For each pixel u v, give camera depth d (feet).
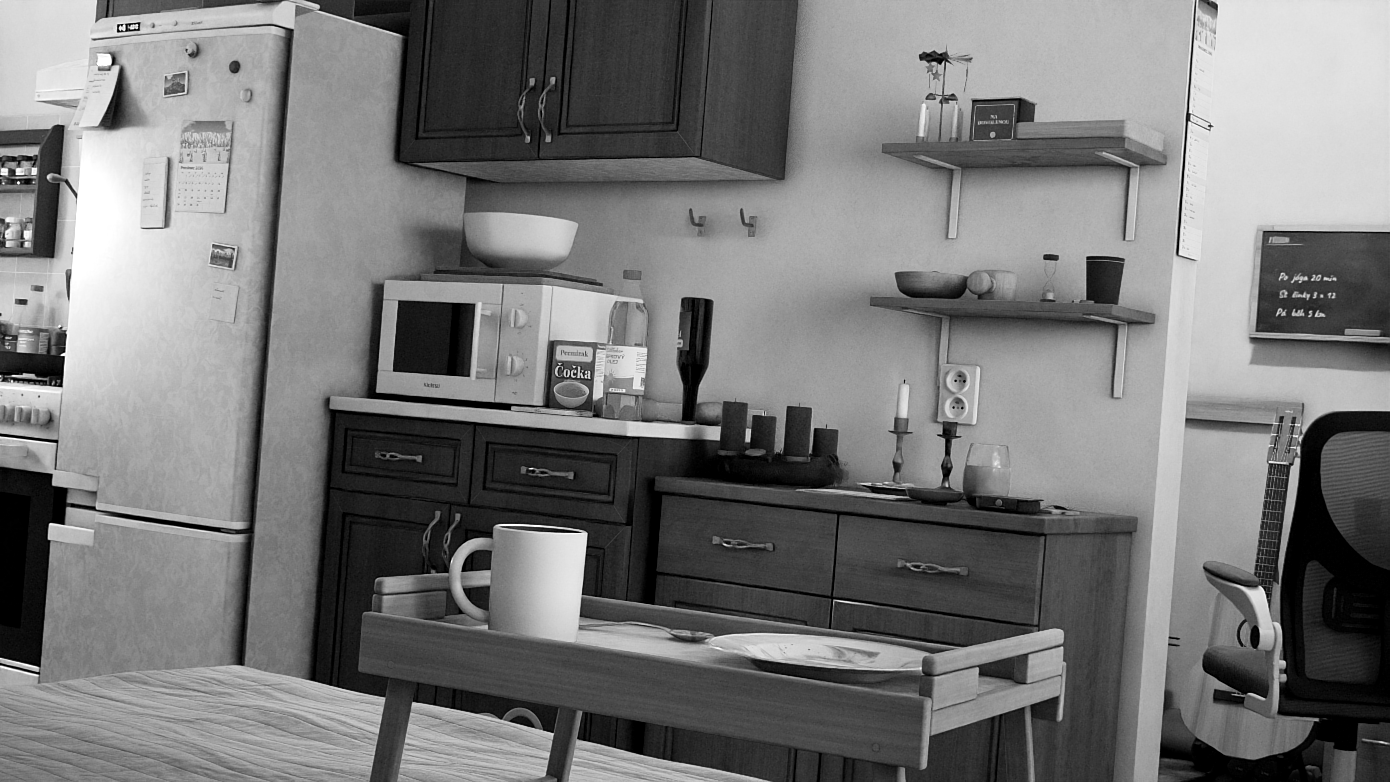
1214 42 11.245
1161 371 10.976
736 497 11.038
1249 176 18.564
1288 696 12.445
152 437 12.704
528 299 12.252
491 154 12.666
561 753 5.743
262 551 12.466
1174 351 11.073
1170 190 10.998
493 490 11.981
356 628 12.640
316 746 6.849
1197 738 17.543
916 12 12.059
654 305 13.186
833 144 12.380
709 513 11.197
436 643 4.841
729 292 12.814
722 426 11.531
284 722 7.153
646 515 11.471
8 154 17.752
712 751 11.125
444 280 12.914
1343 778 13.028
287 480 12.609
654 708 4.509
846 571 10.621
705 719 4.439
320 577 12.912
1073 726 10.431
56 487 13.498
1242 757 16.178
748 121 12.121
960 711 4.353
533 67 12.483
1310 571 12.588
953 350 11.784
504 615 5.004
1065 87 11.423
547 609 4.989
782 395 12.520
